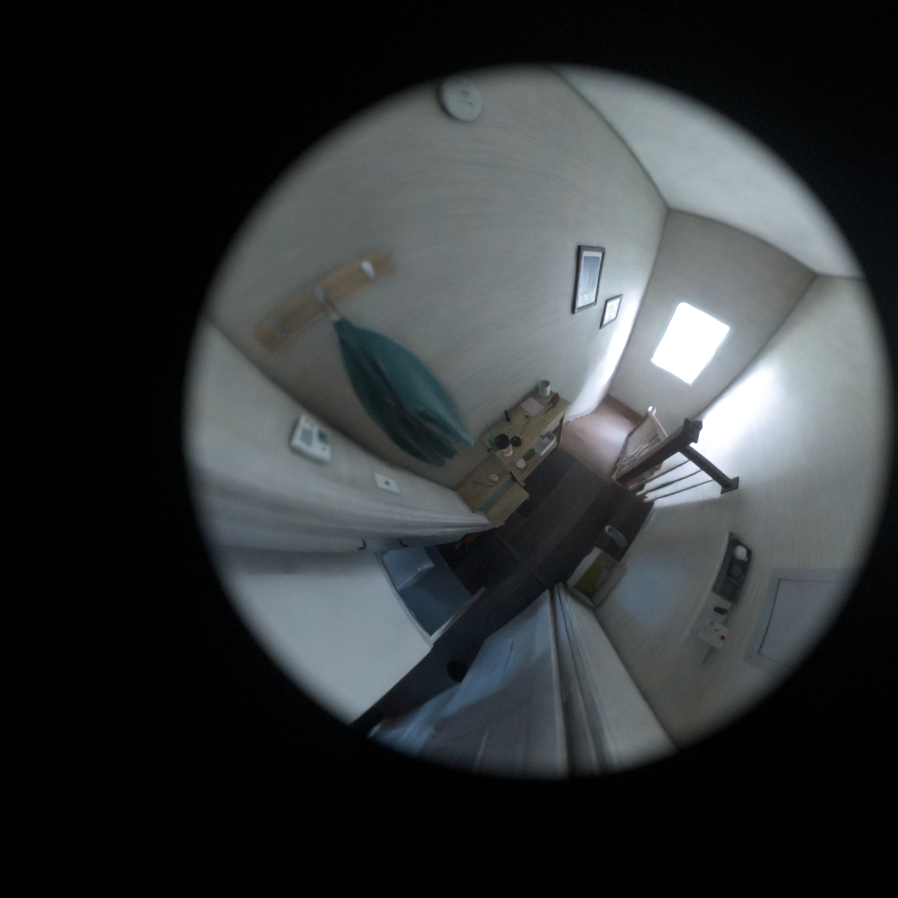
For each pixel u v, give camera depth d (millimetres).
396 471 578
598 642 431
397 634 252
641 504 1422
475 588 1039
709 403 2199
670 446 796
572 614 605
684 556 605
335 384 287
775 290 593
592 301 1066
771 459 627
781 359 728
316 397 249
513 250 462
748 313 1017
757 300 837
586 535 1310
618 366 3289
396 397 418
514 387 1030
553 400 1118
